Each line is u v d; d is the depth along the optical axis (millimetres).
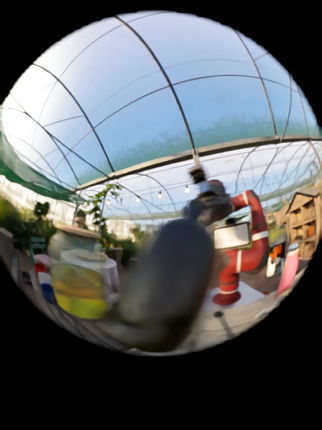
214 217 166
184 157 1975
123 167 2567
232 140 1600
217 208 172
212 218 156
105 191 2394
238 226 510
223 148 1660
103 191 2438
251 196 493
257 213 414
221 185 331
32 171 1091
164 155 2153
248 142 1416
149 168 2332
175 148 2025
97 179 2951
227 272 370
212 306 276
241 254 365
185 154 1932
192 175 258
